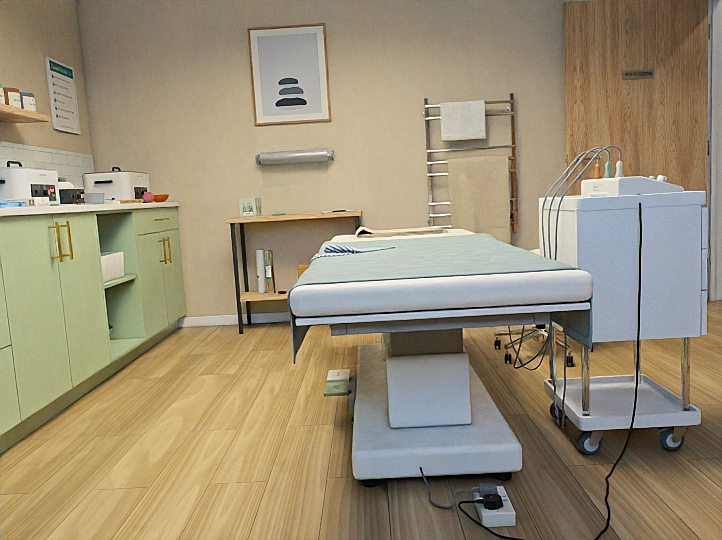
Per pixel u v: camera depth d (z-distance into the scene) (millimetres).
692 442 1987
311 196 4274
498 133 4208
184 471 1996
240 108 4209
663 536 1475
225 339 3909
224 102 4206
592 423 1883
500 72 4161
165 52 4171
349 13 4127
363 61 4163
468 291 1411
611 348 3163
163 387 2944
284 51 4148
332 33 4144
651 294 1835
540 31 4126
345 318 1434
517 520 1584
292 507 1720
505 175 4126
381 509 1680
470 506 1668
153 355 3597
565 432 2128
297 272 4337
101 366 2955
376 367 2626
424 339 1900
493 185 4136
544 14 4113
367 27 4137
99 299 2975
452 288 1413
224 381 2983
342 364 3162
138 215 3545
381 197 4269
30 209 2374
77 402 2790
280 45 4144
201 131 4230
